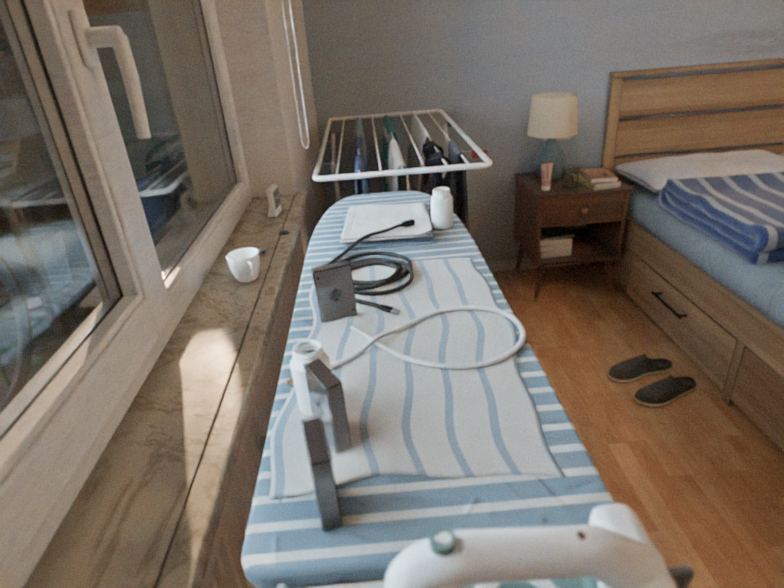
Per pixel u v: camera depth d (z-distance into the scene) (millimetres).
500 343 768
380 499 535
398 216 1234
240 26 1422
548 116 2409
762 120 2658
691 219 2101
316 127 2553
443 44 2469
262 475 576
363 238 1114
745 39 2522
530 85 2569
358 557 479
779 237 1719
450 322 831
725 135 2683
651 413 1888
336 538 499
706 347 1987
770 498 1538
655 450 1732
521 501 521
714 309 1919
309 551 488
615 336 2336
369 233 1123
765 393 1696
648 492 1588
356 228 1184
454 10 2407
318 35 2426
